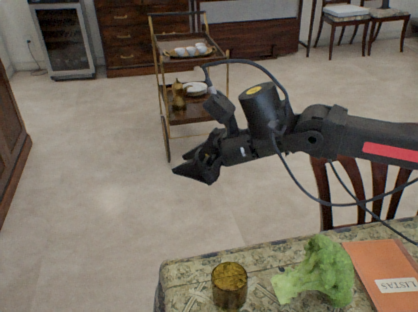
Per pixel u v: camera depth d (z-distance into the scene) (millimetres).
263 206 2249
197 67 4414
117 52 4029
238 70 4302
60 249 1988
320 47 4985
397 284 827
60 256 1947
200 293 829
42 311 1680
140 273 1839
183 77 4140
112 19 3848
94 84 3993
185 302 806
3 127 2424
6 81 2596
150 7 3868
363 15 4401
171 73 4254
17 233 2099
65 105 3544
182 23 4022
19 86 3956
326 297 817
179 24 4020
